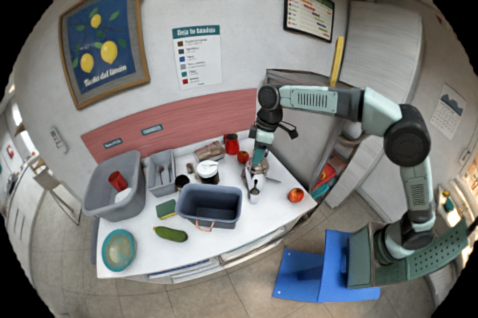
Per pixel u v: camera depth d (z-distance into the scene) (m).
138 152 0.602
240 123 0.857
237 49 0.568
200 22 0.419
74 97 0.315
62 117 0.322
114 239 0.385
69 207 1.106
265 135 0.393
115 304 0.524
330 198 1.439
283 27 0.548
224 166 0.744
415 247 0.169
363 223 1.234
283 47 0.637
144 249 0.396
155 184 0.632
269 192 0.620
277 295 0.814
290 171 0.753
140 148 0.659
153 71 0.476
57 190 1.343
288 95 0.298
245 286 0.900
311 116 0.507
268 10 0.465
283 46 0.633
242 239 0.462
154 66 0.464
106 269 0.288
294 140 0.650
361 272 0.294
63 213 1.063
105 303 0.478
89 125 0.440
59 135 0.343
